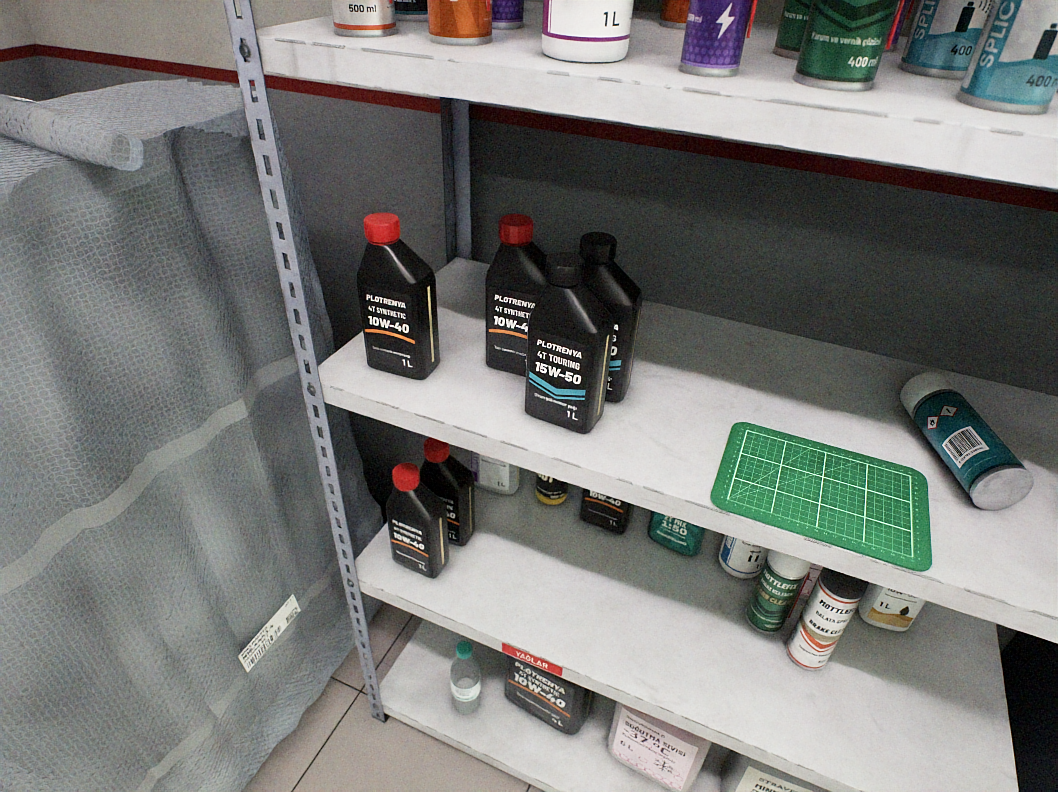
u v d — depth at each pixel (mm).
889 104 515
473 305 1134
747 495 783
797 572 1041
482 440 868
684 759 1254
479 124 1174
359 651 1362
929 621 1169
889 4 512
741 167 1033
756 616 1132
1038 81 491
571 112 588
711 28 553
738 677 1074
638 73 577
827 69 543
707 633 1138
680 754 1251
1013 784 949
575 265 759
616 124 1076
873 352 1104
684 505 784
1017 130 466
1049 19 468
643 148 1079
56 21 1452
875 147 506
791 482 803
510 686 1447
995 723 1021
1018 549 731
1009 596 679
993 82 504
